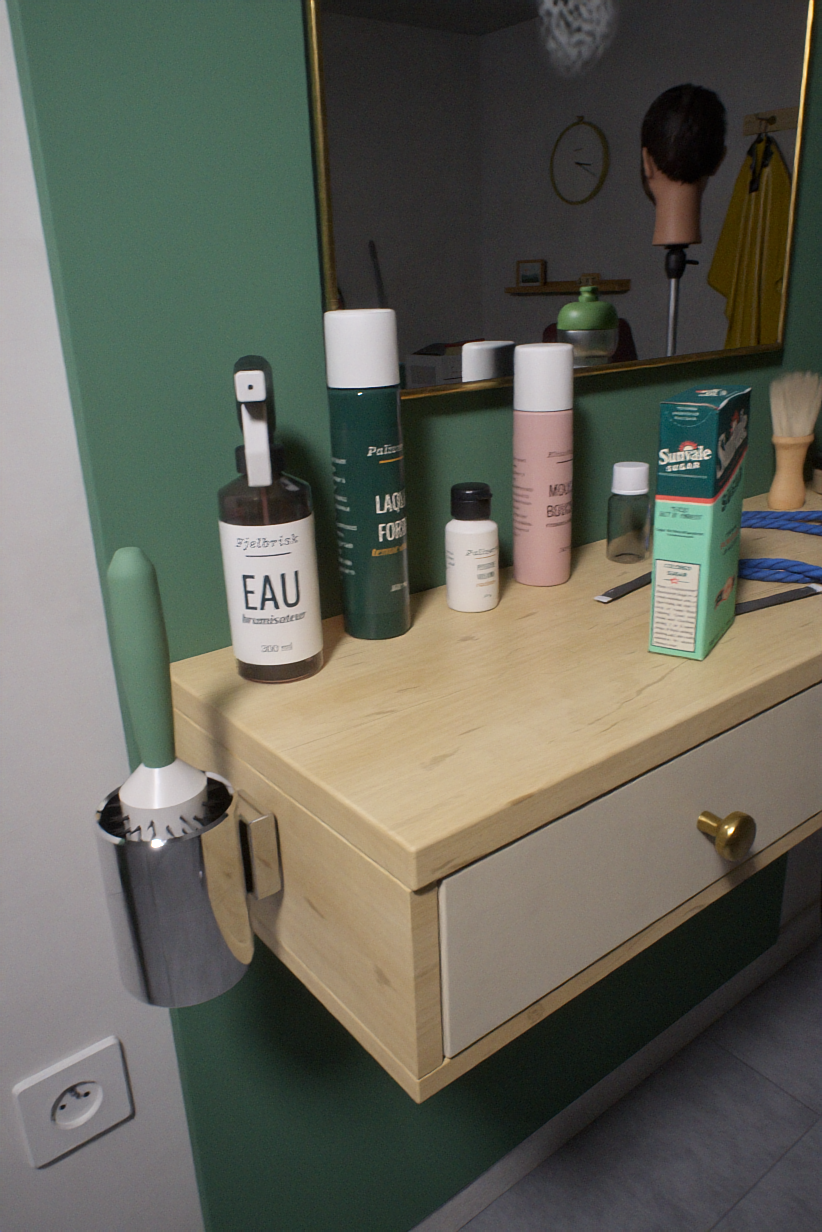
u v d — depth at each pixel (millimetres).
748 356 1007
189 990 518
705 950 1295
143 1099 776
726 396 594
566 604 750
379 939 485
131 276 582
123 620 470
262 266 635
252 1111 830
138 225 577
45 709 639
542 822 493
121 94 552
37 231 561
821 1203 1117
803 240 1016
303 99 623
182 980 515
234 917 525
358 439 638
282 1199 884
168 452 627
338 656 664
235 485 664
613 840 544
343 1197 940
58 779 658
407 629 704
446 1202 1070
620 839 548
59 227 550
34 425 588
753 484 1076
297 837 537
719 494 598
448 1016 489
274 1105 846
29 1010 689
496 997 511
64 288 560
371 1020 517
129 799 500
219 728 593
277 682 625
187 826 505
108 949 718
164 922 500
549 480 760
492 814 466
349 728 557
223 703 597
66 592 628
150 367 604
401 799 478
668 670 619
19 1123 708
